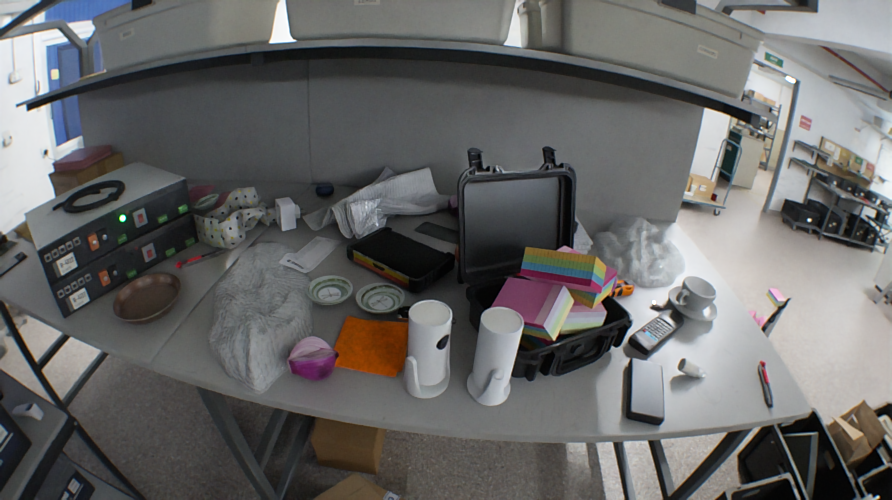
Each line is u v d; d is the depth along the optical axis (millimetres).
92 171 1089
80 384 1293
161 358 578
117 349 570
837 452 953
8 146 1487
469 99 1153
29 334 1584
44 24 801
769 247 3570
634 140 1158
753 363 650
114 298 694
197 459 1298
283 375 597
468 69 1107
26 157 1698
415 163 1270
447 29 757
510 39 4036
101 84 978
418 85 1143
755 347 695
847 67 3206
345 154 1272
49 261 538
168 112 1220
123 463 1153
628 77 900
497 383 554
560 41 767
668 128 1121
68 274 592
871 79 2912
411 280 802
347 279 813
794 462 1086
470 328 741
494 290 758
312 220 1040
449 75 1121
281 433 1510
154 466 1200
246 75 1148
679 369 628
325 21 754
